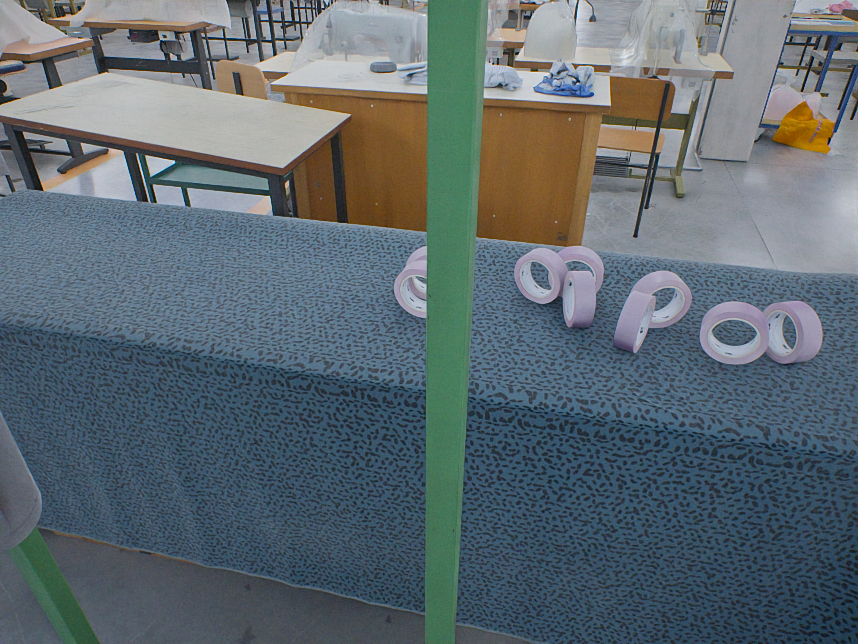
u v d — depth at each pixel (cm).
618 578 116.9
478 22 33.2
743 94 415.6
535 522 114.0
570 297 121.5
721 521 103.3
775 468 94.6
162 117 182.0
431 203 39.5
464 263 41.4
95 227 155.2
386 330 117.6
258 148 168.8
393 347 112.7
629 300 107.7
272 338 114.7
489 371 106.6
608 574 116.5
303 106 204.8
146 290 129.5
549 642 132.3
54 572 85.4
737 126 427.1
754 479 96.7
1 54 364.6
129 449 130.6
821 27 425.9
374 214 231.4
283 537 135.3
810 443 92.4
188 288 130.4
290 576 142.5
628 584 117.4
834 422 96.4
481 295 129.0
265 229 153.0
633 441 98.0
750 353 106.8
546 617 128.9
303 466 120.3
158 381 116.6
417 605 137.4
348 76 221.3
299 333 116.4
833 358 111.1
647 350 112.8
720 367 108.6
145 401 120.8
